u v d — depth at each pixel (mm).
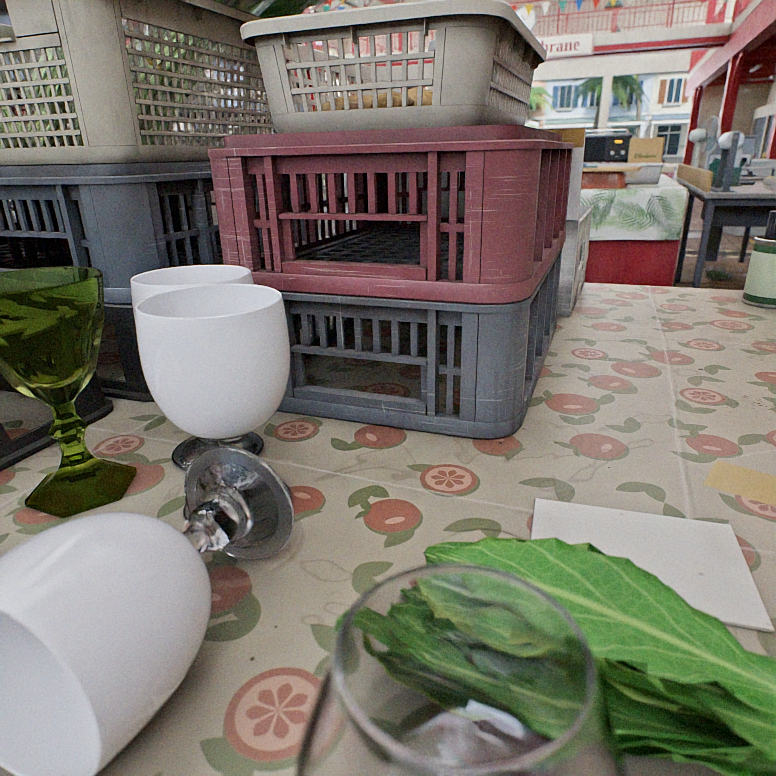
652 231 3069
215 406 324
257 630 292
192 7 564
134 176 517
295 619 298
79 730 240
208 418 329
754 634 283
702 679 214
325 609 305
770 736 193
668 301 897
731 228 7607
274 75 463
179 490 417
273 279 491
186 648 229
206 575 255
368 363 662
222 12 590
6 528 379
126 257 534
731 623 287
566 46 17461
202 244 618
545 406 540
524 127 424
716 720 208
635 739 199
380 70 686
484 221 414
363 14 410
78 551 215
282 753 232
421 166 422
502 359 454
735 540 347
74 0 465
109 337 783
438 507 390
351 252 652
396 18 403
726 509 380
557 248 631
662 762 225
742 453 449
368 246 678
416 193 431
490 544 278
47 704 246
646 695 214
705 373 609
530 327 539
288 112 472
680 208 2993
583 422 506
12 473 446
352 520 378
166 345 310
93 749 229
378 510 388
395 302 460
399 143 414
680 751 189
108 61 493
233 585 323
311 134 449
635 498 394
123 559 219
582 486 410
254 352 322
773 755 184
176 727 243
